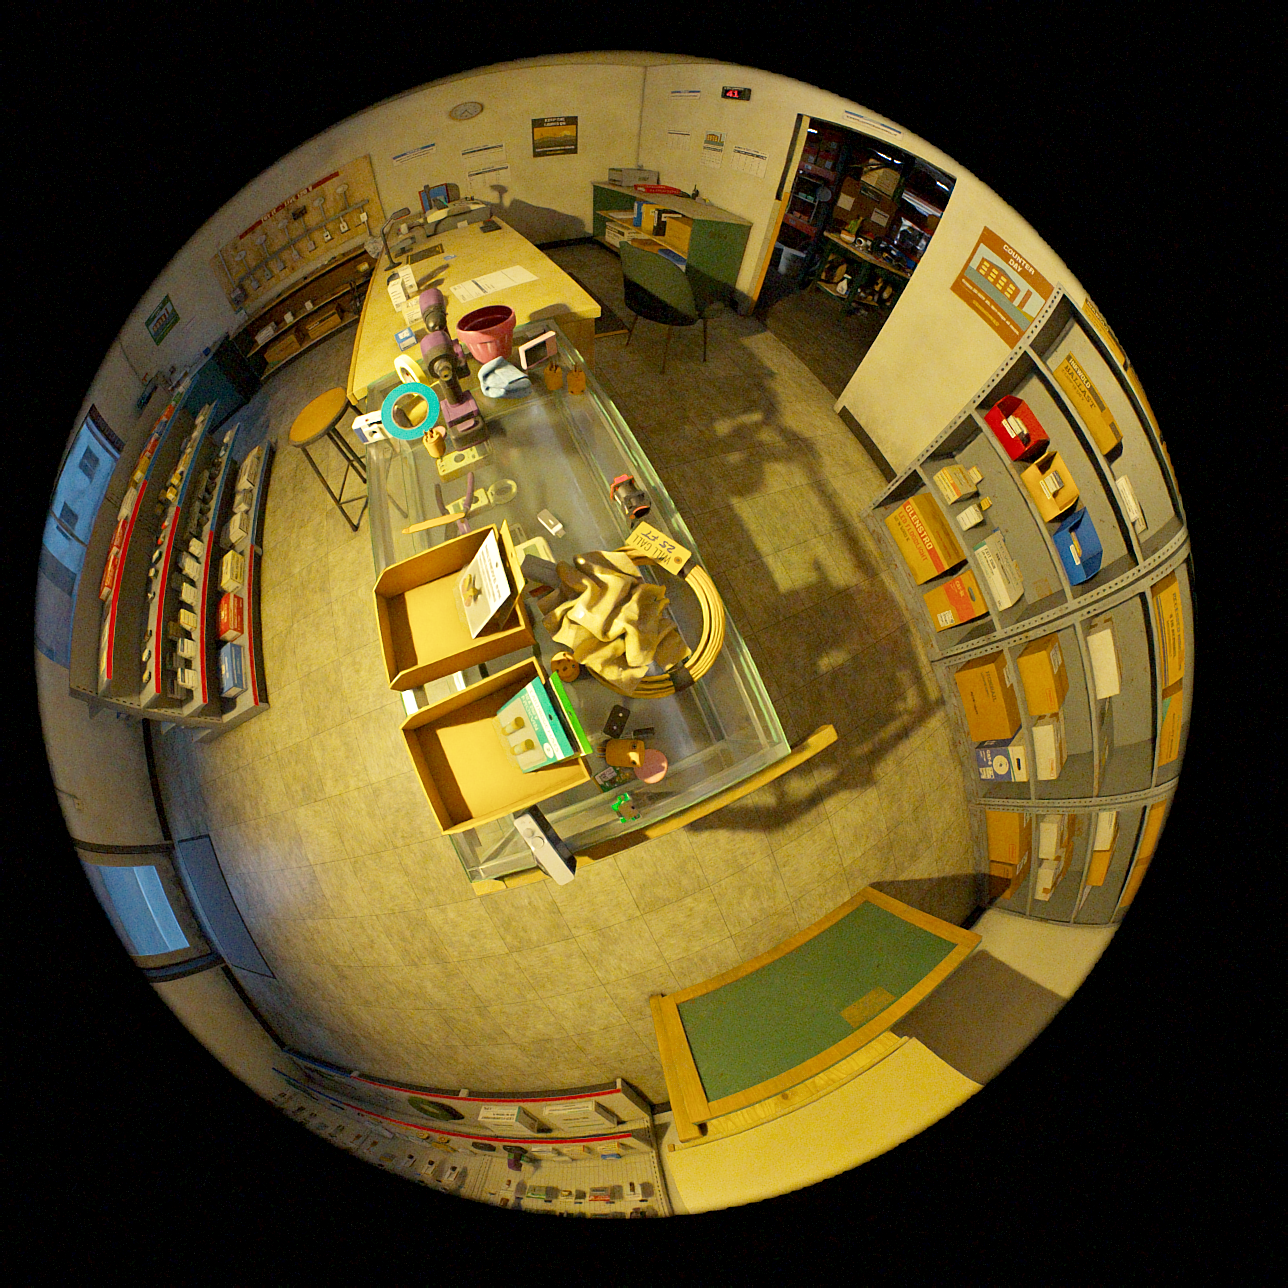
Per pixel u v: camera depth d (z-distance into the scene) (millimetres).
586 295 843
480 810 509
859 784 1433
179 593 1043
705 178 1311
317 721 1413
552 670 527
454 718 542
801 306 2436
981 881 1190
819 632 1602
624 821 515
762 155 764
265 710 1387
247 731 1361
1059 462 627
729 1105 385
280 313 1652
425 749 527
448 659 491
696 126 750
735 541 1695
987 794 1285
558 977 1184
